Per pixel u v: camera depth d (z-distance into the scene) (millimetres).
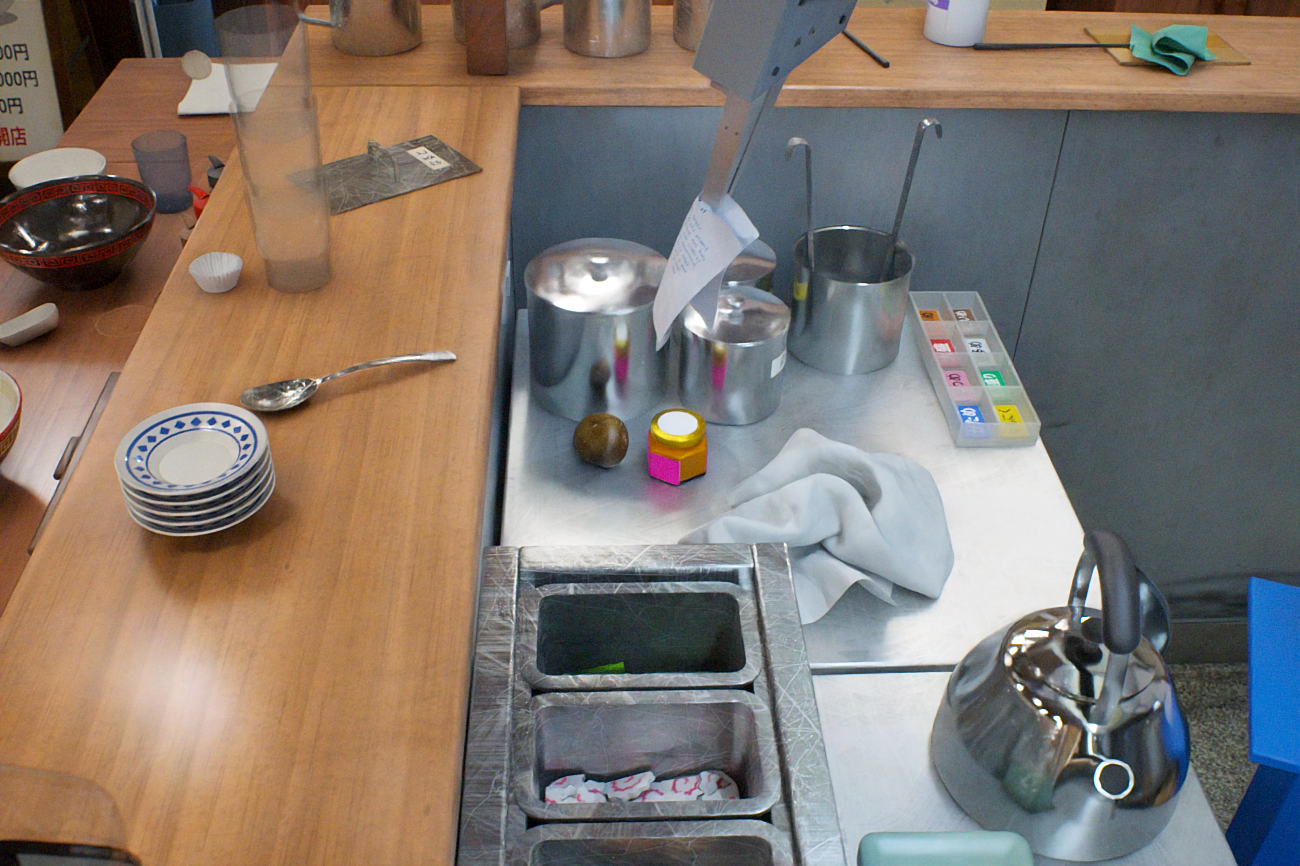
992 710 968
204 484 833
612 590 972
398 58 1574
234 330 1075
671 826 804
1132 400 1870
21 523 1220
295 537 870
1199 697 2158
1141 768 934
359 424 974
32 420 1351
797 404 1437
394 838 681
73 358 1446
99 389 1399
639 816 810
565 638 995
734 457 1358
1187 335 1805
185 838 677
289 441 955
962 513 1293
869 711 1084
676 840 801
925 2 3277
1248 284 1757
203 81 2089
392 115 1435
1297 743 1009
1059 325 1786
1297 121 1612
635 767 922
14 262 1484
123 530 872
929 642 1149
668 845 803
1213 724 2111
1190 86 1563
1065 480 1957
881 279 1523
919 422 1415
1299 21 1776
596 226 1663
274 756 722
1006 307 1764
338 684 767
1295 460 1954
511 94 1489
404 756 725
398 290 1132
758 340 1340
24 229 1584
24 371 1423
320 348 1056
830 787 818
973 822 995
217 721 741
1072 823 941
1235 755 2059
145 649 785
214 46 3614
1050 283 1744
